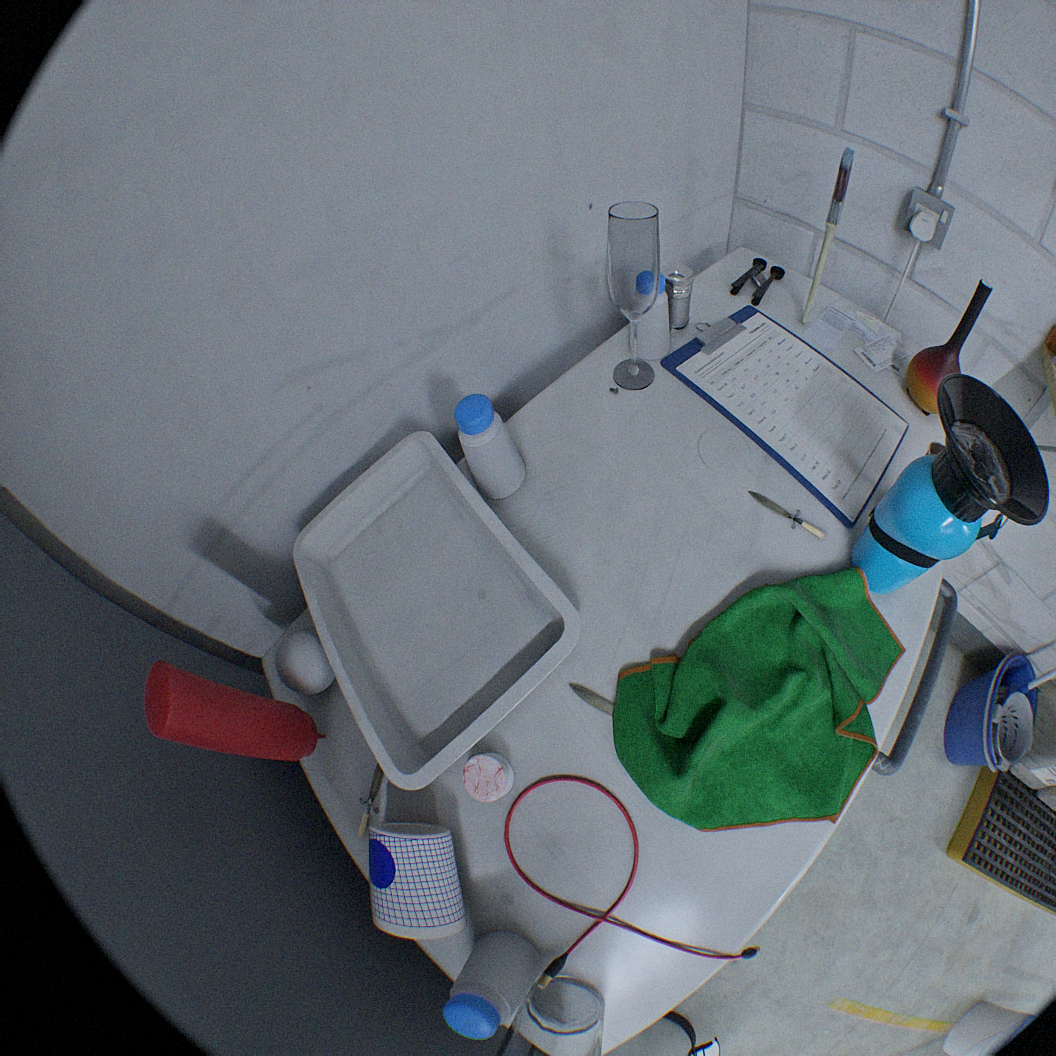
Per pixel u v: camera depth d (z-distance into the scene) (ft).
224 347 0.763
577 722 0.957
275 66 0.429
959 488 0.646
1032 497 0.508
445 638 1.091
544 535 1.289
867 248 2.002
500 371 1.815
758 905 0.590
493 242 1.385
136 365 0.510
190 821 0.345
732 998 1.344
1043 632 1.843
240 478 0.982
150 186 0.329
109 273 0.325
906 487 0.811
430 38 0.694
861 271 2.144
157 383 0.596
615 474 1.405
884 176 1.590
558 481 1.404
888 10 0.791
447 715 0.957
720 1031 1.065
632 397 1.609
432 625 1.115
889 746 2.642
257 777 0.761
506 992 0.354
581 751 0.910
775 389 1.576
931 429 1.422
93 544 0.459
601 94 1.270
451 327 1.463
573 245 1.715
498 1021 0.266
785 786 0.765
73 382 0.309
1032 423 1.508
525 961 0.487
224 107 0.390
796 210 2.233
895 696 0.864
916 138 1.261
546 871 0.709
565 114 1.231
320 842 0.785
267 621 1.295
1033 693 1.805
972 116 0.879
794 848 0.675
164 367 0.602
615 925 0.594
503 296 1.582
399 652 1.063
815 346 1.754
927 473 0.769
